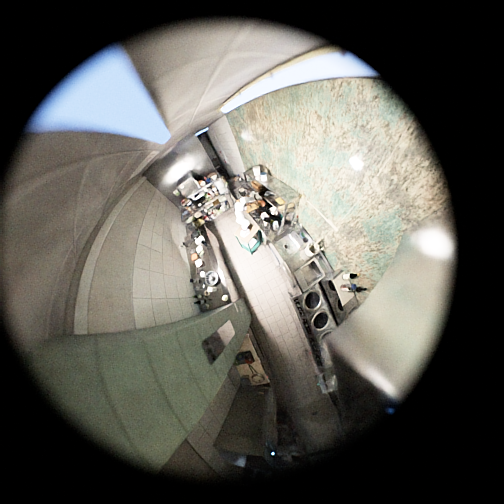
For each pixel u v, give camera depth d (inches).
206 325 25.18
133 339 8.58
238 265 100.16
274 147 30.12
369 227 9.60
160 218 72.58
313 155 16.79
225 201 116.46
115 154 6.38
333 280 28.58
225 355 21.65
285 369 39.45
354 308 17.35
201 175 93.00
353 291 18.53
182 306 51.06
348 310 18.87
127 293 26.00
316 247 41.86
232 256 106.45
